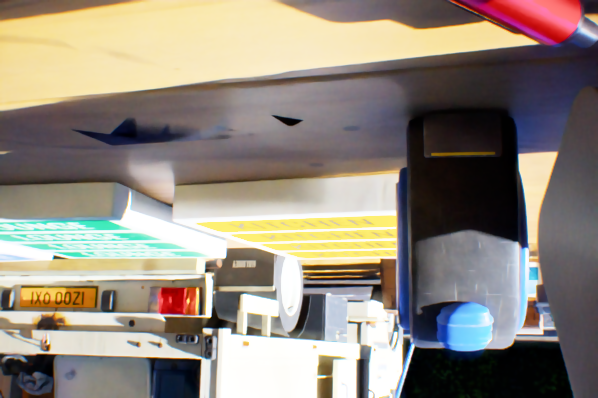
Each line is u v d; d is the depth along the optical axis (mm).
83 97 234
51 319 4748
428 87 215
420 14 169
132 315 4594
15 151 298
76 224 366
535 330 8084
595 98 59
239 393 4602
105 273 4611
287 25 177
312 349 6017
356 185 321
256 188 337
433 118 233
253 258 5601
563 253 68
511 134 230
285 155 294
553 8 144
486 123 231
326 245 416
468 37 180
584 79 205
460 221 228
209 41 187
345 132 262
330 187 325
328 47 189
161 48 192
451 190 229
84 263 4650
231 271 5632
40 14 174
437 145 232
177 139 276
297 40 185
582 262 63
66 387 4943
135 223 365
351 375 6744
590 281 62
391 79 210
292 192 331
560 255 68
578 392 65
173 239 409
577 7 149
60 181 351
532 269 6935
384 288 2731
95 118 253
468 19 171
